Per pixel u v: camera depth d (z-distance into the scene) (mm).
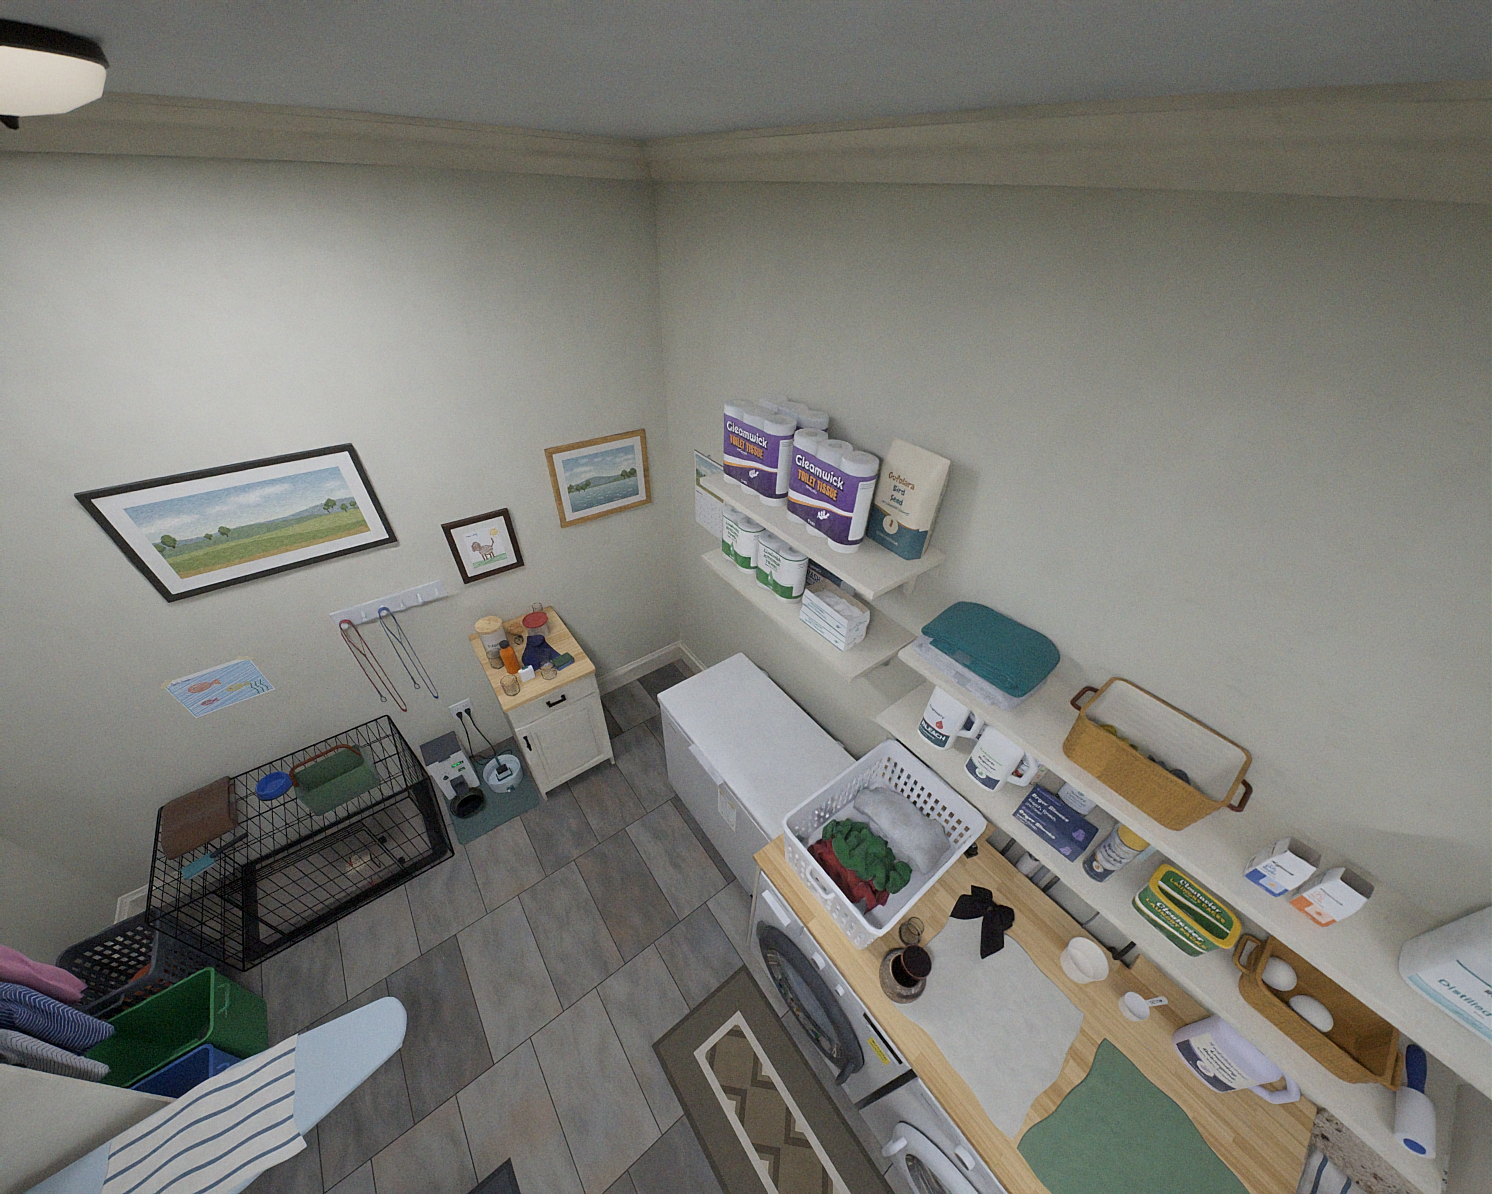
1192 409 1005
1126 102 848
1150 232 955
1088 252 1043
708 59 784
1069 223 1050
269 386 1707
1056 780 1554
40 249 1285
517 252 1934
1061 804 1411
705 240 1964
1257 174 813
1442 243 705
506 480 2379
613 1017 2169
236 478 1770
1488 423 731
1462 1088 1023
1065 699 1396
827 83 894
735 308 1974
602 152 1868
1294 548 959
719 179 1772
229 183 1422
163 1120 1258
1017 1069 1344
